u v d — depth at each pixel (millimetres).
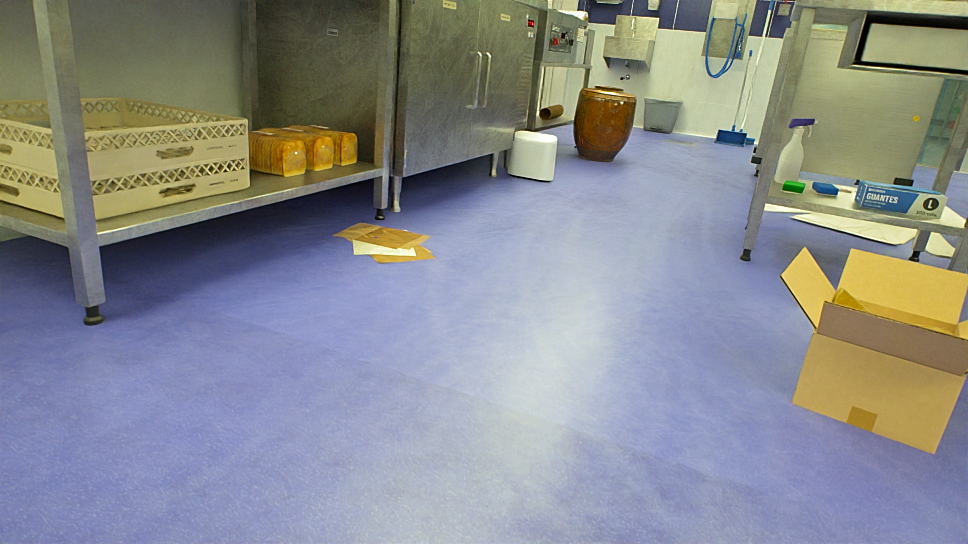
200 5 2158
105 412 1030
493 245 2119
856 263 1481
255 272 1677
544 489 955
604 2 6328
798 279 1309
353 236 2044
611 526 894
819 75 3279
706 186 3612
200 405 1075
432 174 3162
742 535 902
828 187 2243
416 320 1489
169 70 2104
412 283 1713
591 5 6435
